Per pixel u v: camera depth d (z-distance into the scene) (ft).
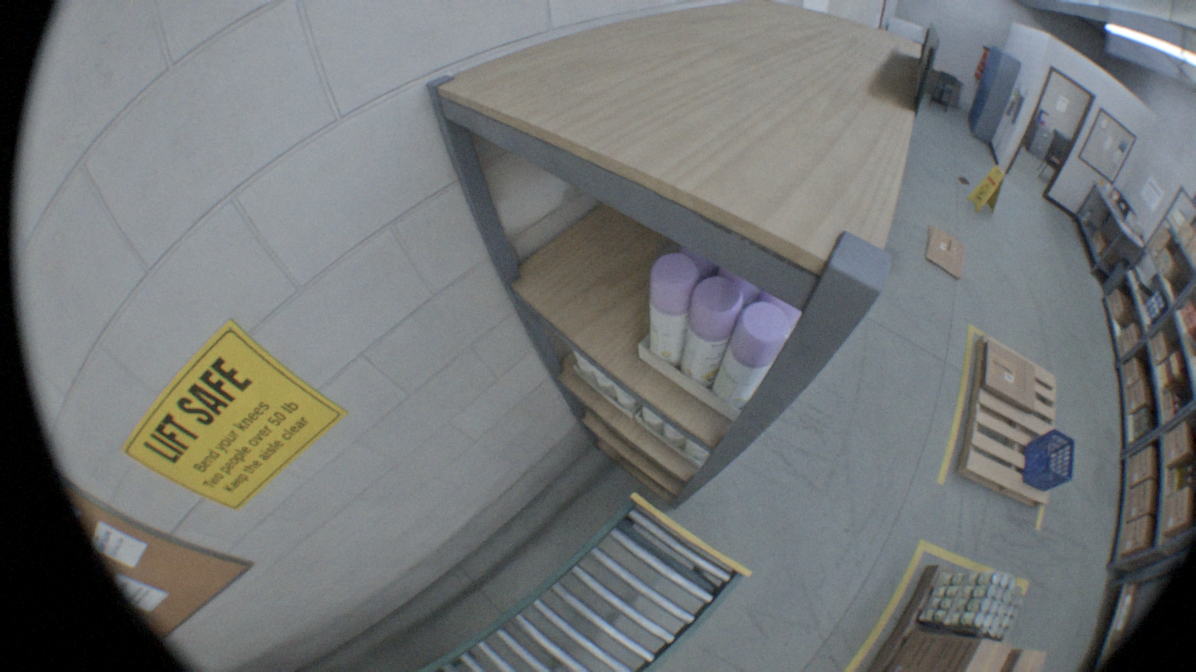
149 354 0.501
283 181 1.110
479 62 1.720
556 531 4.827
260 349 1.166
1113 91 5.795
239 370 1.048
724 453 1.546
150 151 0.444
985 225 10.219
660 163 0.856
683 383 1.849
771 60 1.527
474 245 2.281
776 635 3.144
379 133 1.452
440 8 1.382
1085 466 3.007
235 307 1.010
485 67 1.575
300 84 1.010
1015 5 12.146
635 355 2.050
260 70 0.817
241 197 0.938
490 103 1.199
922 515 4.215
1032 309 7.187
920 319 7.650
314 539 1.601
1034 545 2.443
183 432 0.640
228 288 0.961
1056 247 9.052
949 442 5.186
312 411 1.535
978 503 3.927
